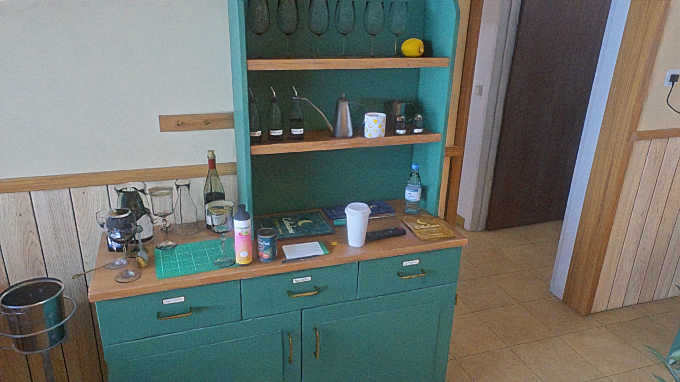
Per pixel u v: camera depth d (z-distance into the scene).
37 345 1.706
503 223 4.139
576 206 2.996
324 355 1.879
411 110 2.122
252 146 1.714
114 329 1.563
